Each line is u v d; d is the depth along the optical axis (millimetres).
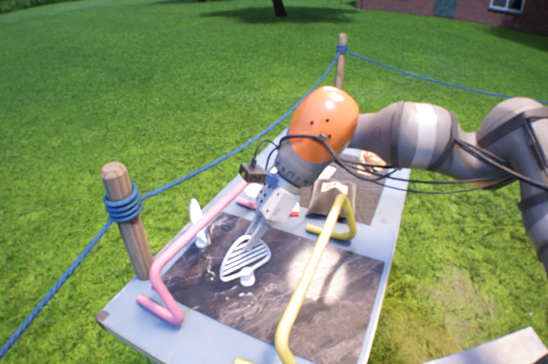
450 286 1489
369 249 880
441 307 1391
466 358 708
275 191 665
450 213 1964
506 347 719
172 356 619
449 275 1548
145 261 753
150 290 758
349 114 590
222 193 1100
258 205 692
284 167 637
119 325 672
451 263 1615
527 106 517
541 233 478
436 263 1619
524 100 530
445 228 1847
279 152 655
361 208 1029
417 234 1809
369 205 1042
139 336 653
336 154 633
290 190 657
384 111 638
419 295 1455
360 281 783
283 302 734
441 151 575
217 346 643
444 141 568
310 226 929
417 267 1602
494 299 1404
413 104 599
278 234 927
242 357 623
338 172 1209
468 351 723
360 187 1128
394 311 1388
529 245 1695
